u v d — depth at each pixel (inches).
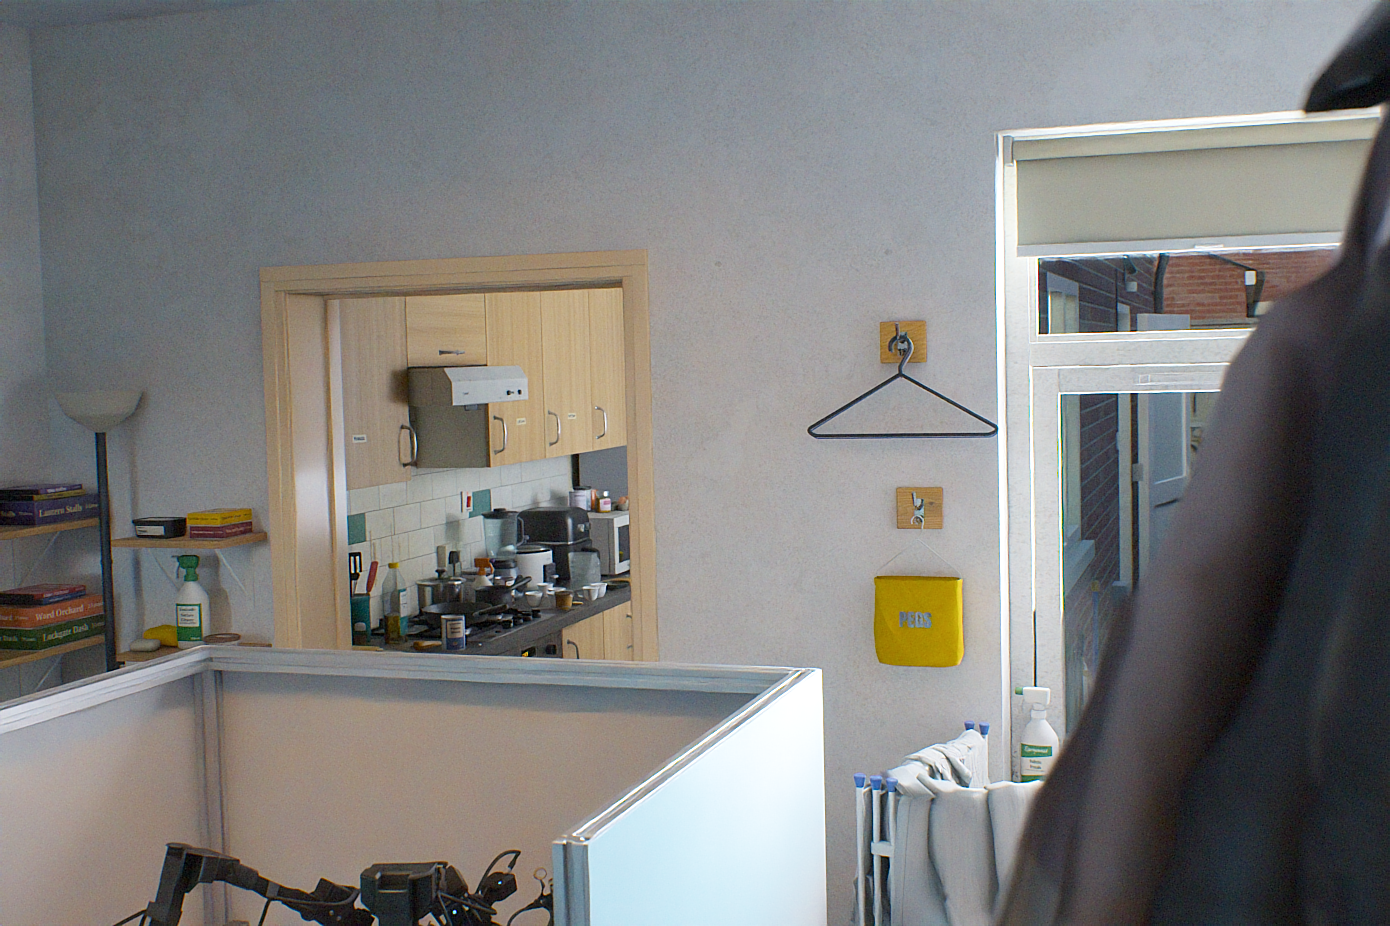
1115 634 27.38
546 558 257.40
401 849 123.31
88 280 164.75
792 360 142.23
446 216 151.75
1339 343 25.96
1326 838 18.32
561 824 118.89
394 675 120.70
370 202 154.14
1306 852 18.63
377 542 230.03
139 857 120.27
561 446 261.91
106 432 165.30
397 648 210.84
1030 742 139.17
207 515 154.28
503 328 241.63
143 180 161.90
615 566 273.64
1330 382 23.36
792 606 143.73
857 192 139.43
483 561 240.58
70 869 113.28
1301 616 23.10
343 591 166.38
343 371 198.74
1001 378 138.83
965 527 138.44
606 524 273.63
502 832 120.48
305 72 155.39
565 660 117.46
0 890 106.97
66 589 159.89
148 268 162.41
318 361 162.88
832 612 142.62
